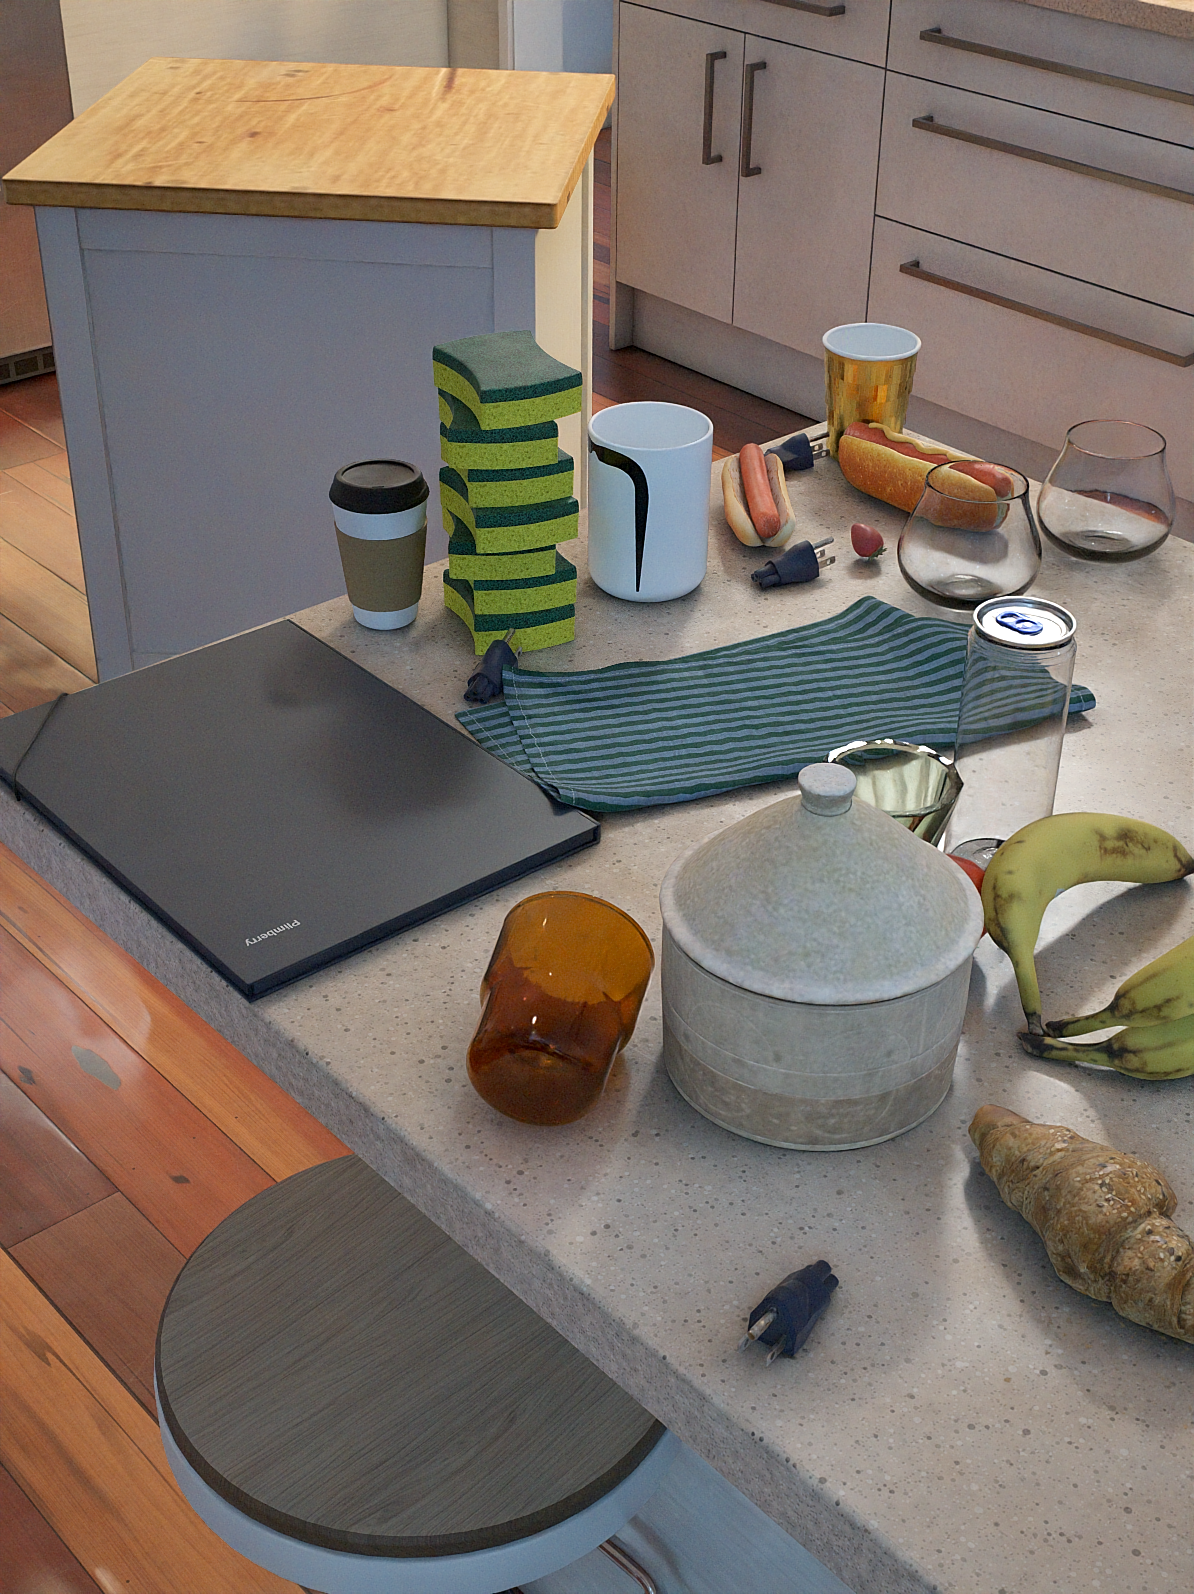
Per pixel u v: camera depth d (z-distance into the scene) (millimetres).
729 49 3845
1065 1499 832
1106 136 3302
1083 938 1148
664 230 4146
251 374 2760
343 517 1391
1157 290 3330
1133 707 1361
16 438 3978
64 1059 2448
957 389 3717
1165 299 3325
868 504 1620
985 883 1090
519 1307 1320
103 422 2817
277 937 1120
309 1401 1254
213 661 1374
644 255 4217
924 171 3601
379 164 2693
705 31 3874
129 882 1170
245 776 1255
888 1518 824
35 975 2582
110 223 2666
